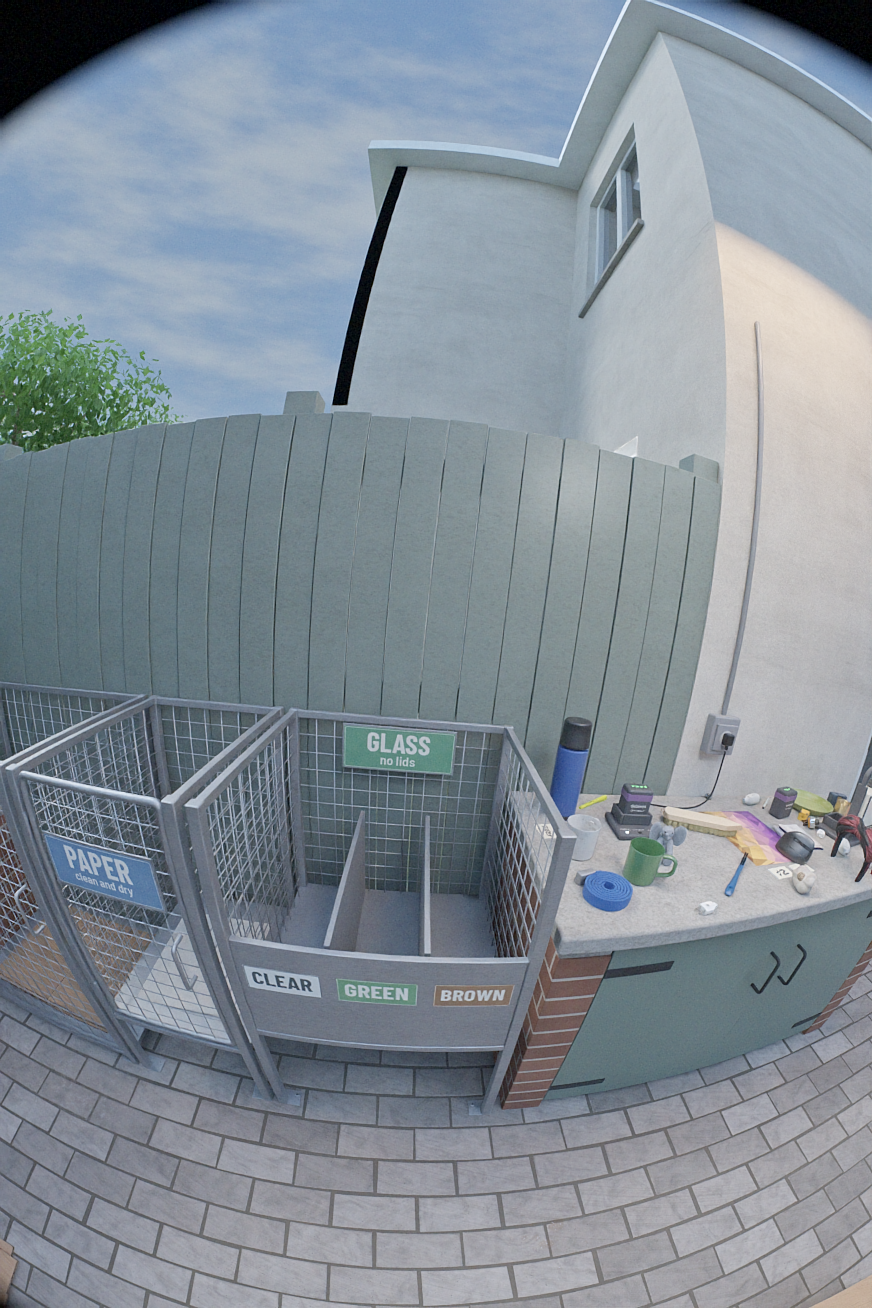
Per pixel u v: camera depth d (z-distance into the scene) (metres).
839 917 0.824
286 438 0.897
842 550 1.108
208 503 0.918
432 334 2.446
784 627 1.164
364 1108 0.856
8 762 0.516
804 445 0.995
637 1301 0.299
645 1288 0.332
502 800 1.187
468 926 1.153
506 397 2.652
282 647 1.053
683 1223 0.498
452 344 2.487
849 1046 0.933
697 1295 0.273
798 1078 0.874
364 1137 0.766
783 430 0.979
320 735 1.097
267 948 0.636
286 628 1.040
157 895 0.585
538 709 1.165
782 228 0.701
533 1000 0.811
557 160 1.684
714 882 0.828
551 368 2.602
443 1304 0.328
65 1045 0.683
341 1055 1.017
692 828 1.063
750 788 1.319
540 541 1.043
